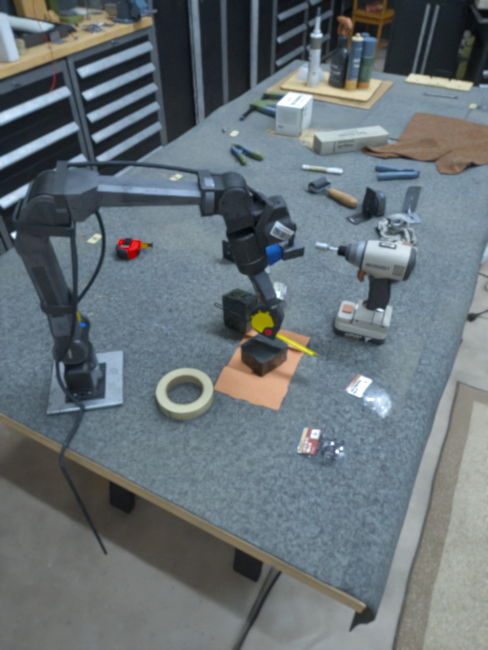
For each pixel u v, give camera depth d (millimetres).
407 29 3817
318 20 2086
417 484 1705
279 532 781
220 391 987
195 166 1713
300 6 4215
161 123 3087
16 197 2284
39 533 1575
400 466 866
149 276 1259
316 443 884
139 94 2791
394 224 1359
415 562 1510
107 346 1078
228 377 1001
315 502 818
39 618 1399
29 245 725
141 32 2669
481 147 1802
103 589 1455
